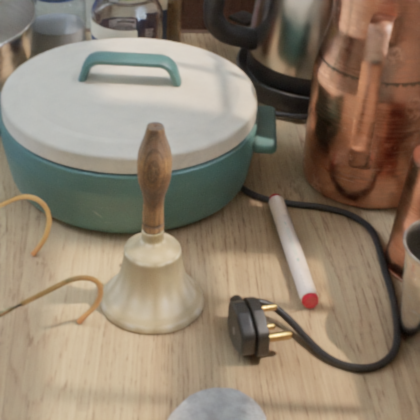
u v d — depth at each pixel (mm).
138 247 768
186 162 838
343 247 877
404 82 858
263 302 786
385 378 744
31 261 843
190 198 859
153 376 736
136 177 829
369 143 844
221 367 747
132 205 845
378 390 733
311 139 933
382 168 900
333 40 878
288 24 1039
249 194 934
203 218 893
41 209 887
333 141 904
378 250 867
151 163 722
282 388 731
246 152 891
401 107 866
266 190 947
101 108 865
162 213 756
